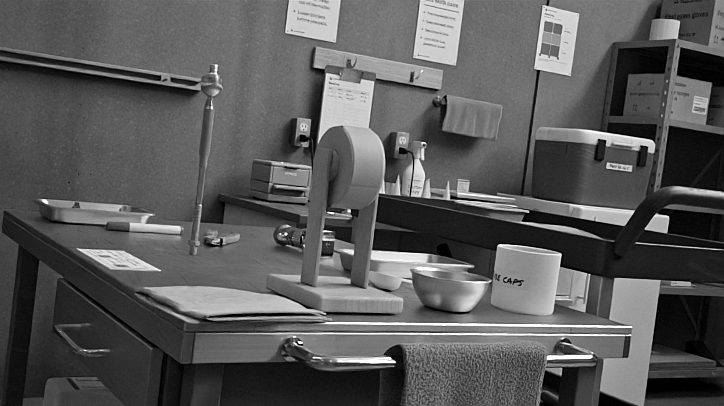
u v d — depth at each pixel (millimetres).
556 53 4167
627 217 3734
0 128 3013
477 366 1050
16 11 3001
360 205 1153
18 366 1791
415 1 3762
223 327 974
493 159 4055
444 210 1776
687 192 1392
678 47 4039
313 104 3576
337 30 3595
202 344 964
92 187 3181
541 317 1265
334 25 3582
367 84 3638
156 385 1028
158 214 3309
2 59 2955
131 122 3225
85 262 1287
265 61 3455
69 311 1321
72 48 3099
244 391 1071
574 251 1473
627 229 1405
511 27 4026
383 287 1321
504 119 4062
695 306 4829
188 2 3282
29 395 3152
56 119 3097
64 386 1749
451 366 1033
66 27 3083
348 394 1144
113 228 1657
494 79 4010
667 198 1377
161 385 1036
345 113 3602
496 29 3986
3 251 3058
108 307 1180
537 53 4111
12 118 3028
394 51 3737
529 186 4176
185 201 3355
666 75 4054
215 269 1337
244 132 3443
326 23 3564
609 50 4332
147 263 1308
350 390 1145
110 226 1653
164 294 1016
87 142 3156
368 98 3648
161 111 3274
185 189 3350
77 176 3151
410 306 1219
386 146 3766
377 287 1355
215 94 1448
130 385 1069
